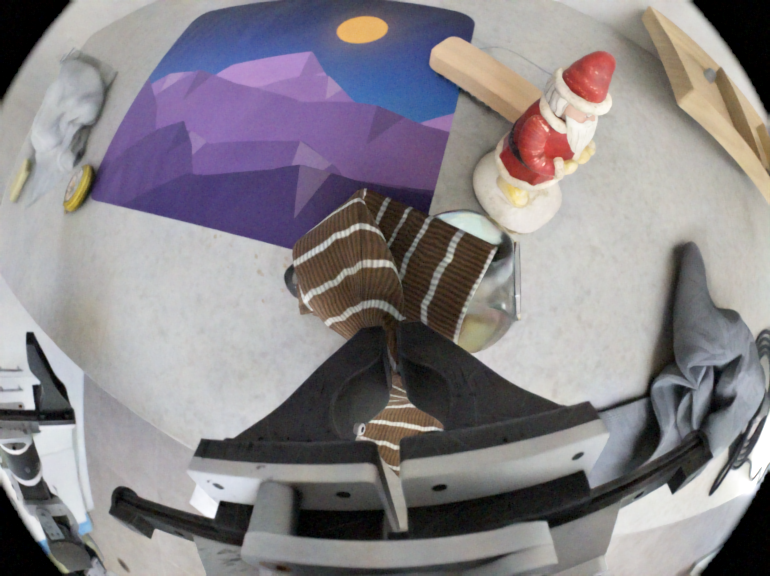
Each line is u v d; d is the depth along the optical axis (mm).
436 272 133
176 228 235
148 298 230
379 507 58
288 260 226
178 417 218
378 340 116
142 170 242
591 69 90
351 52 241
